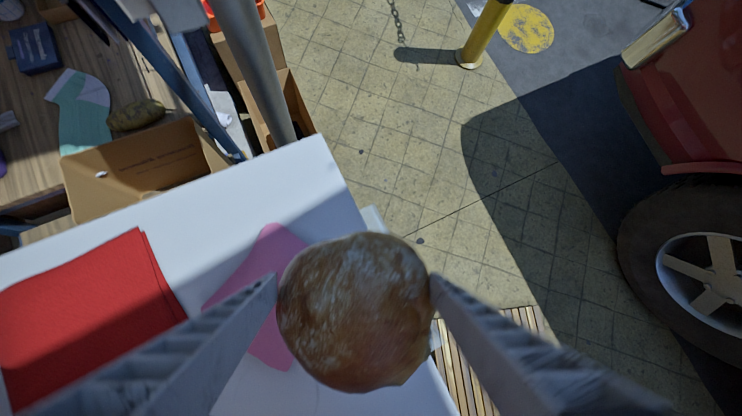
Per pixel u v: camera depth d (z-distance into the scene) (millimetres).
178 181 676
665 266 1188
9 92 567
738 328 1047
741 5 735
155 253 309
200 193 328
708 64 817
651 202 1111
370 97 1466
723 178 959
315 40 1515
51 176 537
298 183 342
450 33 1611
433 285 172
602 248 1393
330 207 339
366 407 293
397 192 1360
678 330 1214
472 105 1513
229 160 671
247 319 128
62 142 547
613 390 78
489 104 1525
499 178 1428
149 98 592
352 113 1435
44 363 258
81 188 491
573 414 66
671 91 926
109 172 549
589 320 1304
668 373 1282
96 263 294
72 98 570
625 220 1238
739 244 999
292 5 1553
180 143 560
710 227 976
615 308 1328
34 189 529
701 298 1104
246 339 127
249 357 294
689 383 1280
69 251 301
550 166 1472
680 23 847
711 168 878
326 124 1407
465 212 1369
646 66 980
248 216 327
